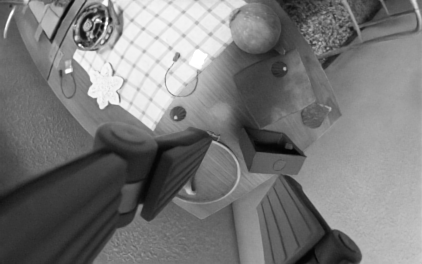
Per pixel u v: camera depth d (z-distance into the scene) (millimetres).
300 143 278
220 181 315
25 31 139
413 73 183
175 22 192
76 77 220
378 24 458
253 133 265
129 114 254
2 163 86
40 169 164
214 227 469
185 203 346
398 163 194
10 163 104
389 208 161
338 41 768
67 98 236
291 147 226
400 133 219
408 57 207
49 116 236
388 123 279
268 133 264
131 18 185
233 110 252
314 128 264
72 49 195
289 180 60
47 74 207
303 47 203
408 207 104
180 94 241
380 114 325
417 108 161
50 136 219
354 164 343
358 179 302
